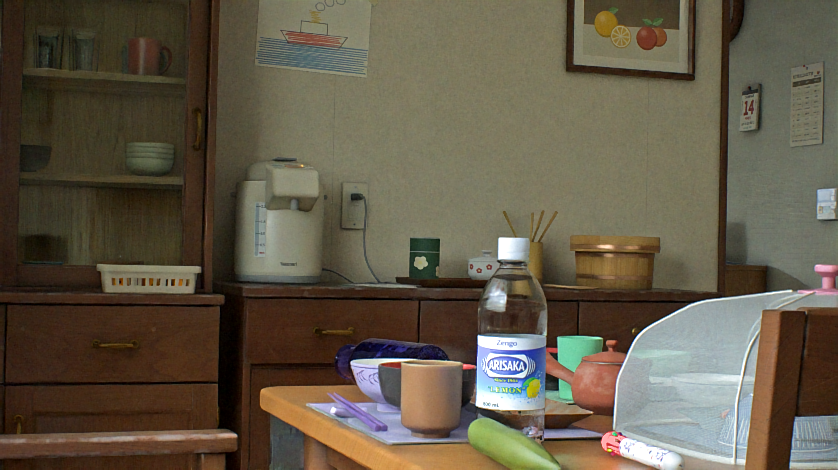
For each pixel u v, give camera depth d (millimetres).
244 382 2900
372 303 2977
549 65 3603
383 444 1379
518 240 1334
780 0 5268
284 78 3359
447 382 1398
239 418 2921
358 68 3423
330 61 3398
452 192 3507
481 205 3534
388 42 3451
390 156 3451
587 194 3638
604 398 1654
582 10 3629
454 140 3510
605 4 3652
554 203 3605
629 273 3326
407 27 3469
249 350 2884
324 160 3392
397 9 3460
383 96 3446
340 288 2946
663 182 3717
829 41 4957
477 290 3054
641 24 3689
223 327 3127
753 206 5417
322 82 3392
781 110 5245
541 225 3592
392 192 3452
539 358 1324
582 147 3634
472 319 3057
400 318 2999
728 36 3781
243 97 3324
